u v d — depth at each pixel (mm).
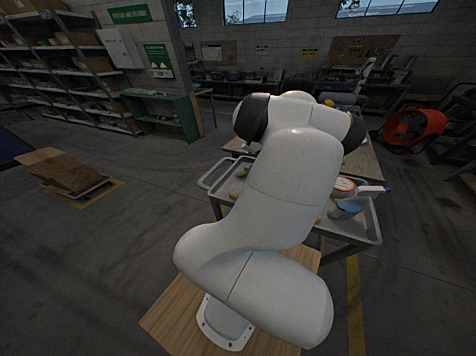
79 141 2751
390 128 2592
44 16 1659
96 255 1198
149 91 2189
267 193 176
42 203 1615
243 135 251
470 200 1636
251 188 193
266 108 223
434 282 1053
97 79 2086
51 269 1121
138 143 2686
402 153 2401
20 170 2072
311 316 184
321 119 227
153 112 2781
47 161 1338
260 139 242
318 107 234
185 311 430
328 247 1244
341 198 777
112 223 1424
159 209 1550
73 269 1121
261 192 182
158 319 417
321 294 203
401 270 1112
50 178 1406
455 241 1281
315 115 227
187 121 2412
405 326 884
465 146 2091
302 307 189
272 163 177
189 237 262
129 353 807
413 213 1505
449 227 1384
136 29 1811
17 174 2004
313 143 163
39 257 1188
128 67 2078
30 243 1275
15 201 1638
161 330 401
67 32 1723
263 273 215
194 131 2644
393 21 3036
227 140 2771
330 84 3598
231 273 216
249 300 199
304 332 179
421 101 3728
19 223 1426
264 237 182
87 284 1048
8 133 1998
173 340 387
